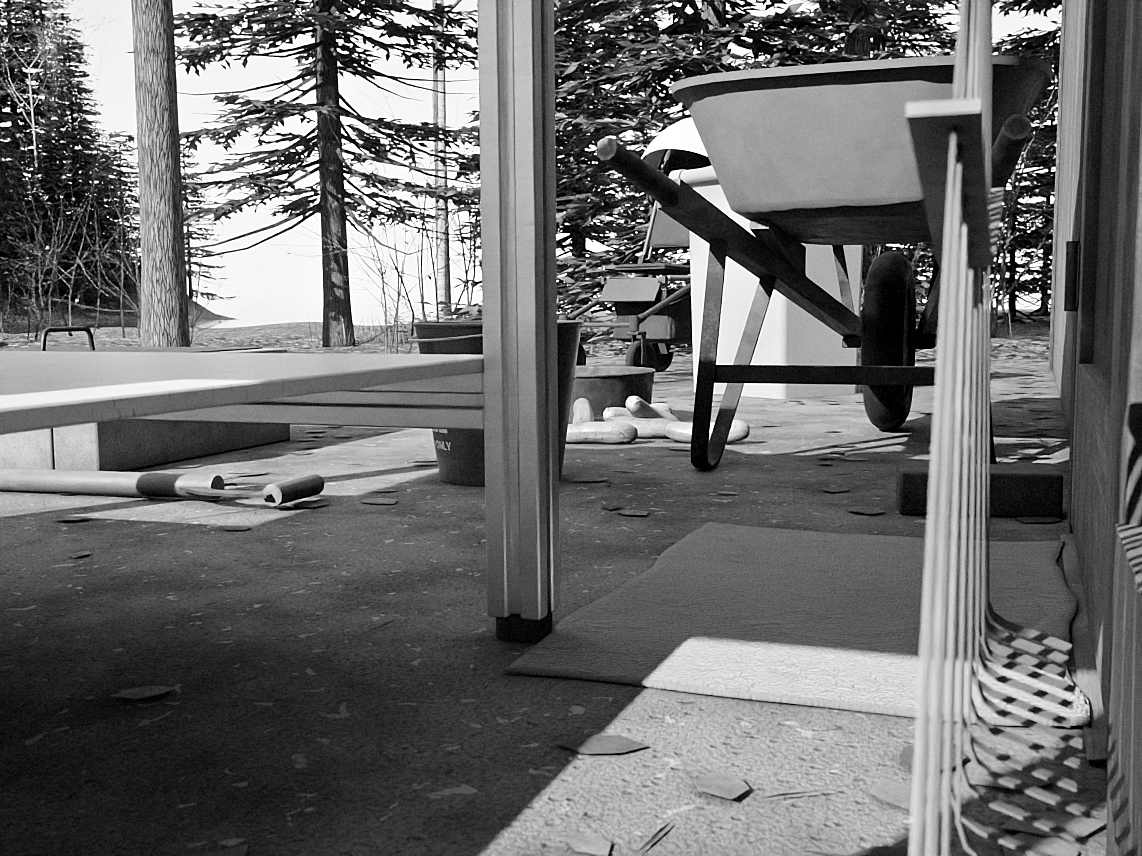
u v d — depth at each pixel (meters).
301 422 1.112
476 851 0.661
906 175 1.947
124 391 0.666
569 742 0.815
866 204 1.999
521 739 0.829
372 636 1.088
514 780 0.758
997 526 1.588
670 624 1.104
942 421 0.299
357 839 0.678
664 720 0.864
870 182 1.965
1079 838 0.404
